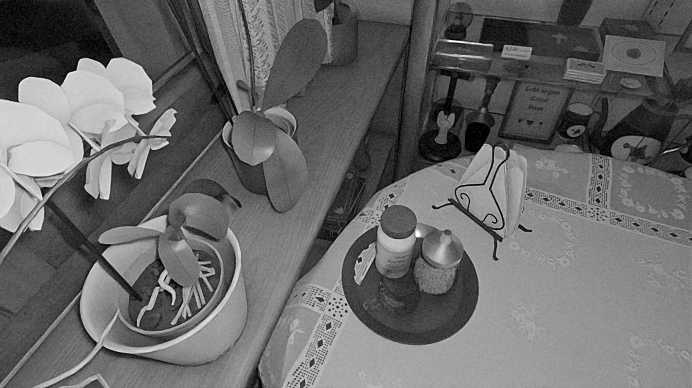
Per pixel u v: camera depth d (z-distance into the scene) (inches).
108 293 16.80
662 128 33.69
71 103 8.81
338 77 36.39
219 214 15.64
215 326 15.53
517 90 39.59
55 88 8.30
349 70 37.18
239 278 16.36
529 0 36.40
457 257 18.75
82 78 8.71
